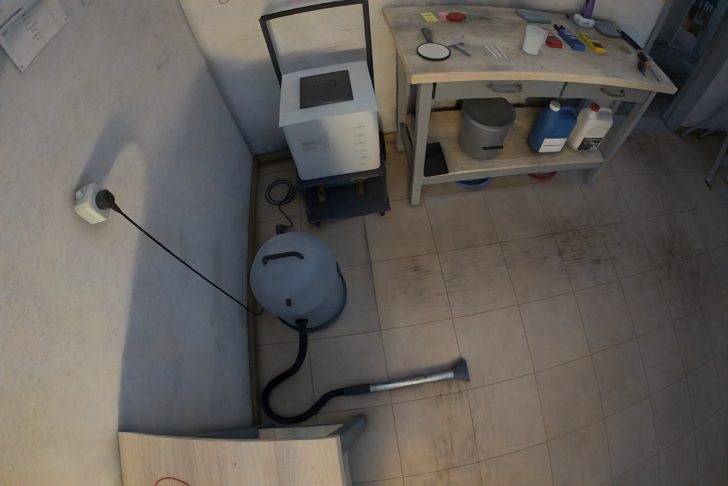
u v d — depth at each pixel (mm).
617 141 1341
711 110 1615
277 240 1162
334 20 1159
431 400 1297
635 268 1457
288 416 1300
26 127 354
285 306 1120
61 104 442
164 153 889
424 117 1144
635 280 1429
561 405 1222
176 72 952
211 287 1128
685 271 1410
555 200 1668
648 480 970
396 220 1672
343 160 1309
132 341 641
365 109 1089
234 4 998
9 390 271
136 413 583
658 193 1651
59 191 457
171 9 864
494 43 976
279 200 1775
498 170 1515
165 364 755
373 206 1628
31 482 240
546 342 1354
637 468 1015
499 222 1631
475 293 1483
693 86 1501
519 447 1168
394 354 1394
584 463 1086
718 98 1474
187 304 938
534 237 1581
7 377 274
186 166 1034
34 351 348
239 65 1275
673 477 936
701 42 2453
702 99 1522
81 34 459
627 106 2019
